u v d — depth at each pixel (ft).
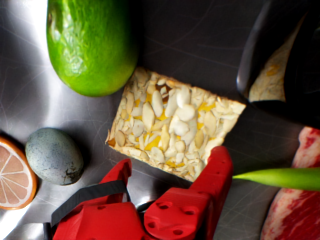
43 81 0.632
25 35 0.594
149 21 0.524
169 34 0.525
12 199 0.837
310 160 0.555
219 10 0.502
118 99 0.608
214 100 0.516
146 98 0.553
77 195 0.390
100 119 0.645
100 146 0.684
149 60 0.551
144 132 0.592
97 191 0.379
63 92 0.634
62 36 0.419
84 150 0.702
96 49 0.417
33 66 0.620
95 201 0.437
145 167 0.681
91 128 0.664
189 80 0.551
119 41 0.424
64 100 0.644
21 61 0.622
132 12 0.427
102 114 0.637
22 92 0.661
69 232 0.370
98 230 0.317
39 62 0.612
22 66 0.627
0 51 0.625
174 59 0.540
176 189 0.338
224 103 0.513
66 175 0.637
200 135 0.554
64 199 0.809
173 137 0.574
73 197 0.396
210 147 0.559
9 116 0.707
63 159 0.610
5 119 0.715
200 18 0.509
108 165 0.706
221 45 0.517
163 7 0.513
